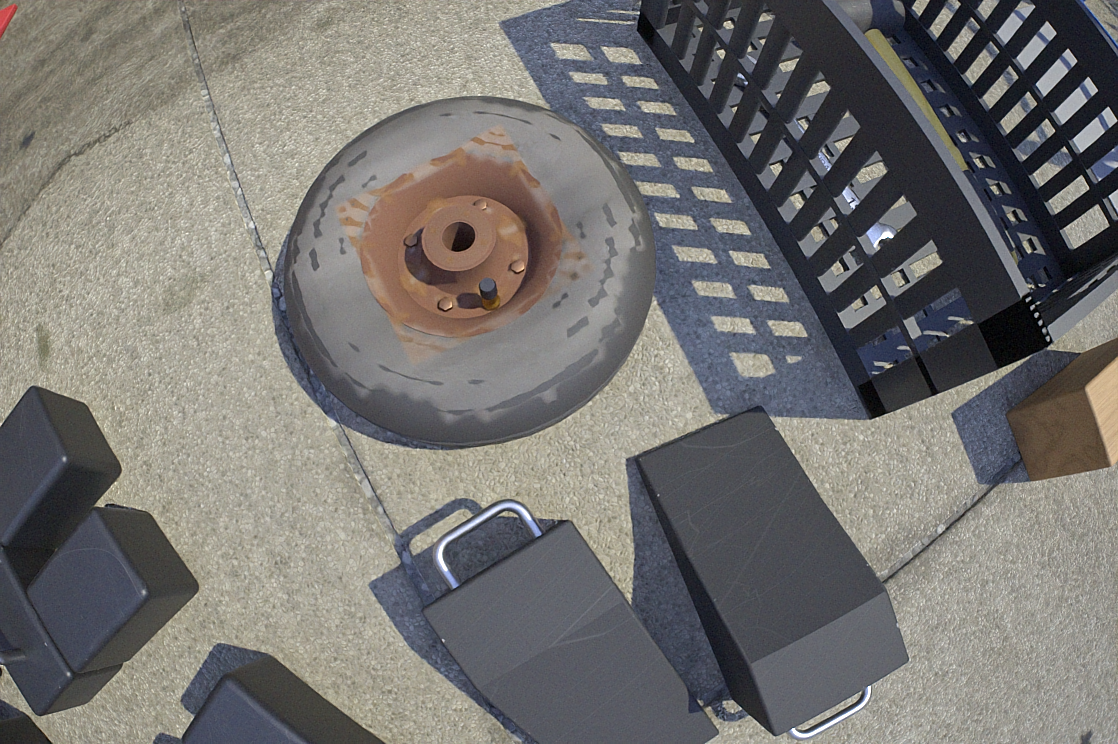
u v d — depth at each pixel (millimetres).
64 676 336
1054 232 502
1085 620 430
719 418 479
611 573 451
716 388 485
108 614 352
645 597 447
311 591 443
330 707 409
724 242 513
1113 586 437
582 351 412
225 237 511
